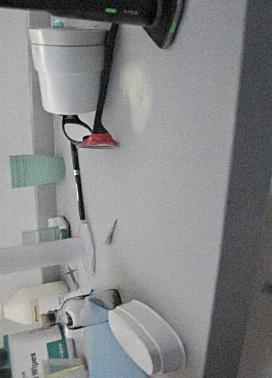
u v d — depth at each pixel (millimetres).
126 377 396
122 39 324
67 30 310
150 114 282
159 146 272
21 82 673
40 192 735
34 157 618
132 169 330
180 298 262
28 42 649
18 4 200
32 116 684
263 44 178
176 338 266
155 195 287
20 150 711
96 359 503
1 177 709
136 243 338
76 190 527
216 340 233
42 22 640
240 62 176
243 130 189
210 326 226
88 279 548
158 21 238
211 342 231
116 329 338
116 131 362
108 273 438
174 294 270
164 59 251
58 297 701
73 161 531
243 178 199
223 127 195
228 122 190
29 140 713
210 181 212
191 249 240
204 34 202
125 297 384
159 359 255
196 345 244
